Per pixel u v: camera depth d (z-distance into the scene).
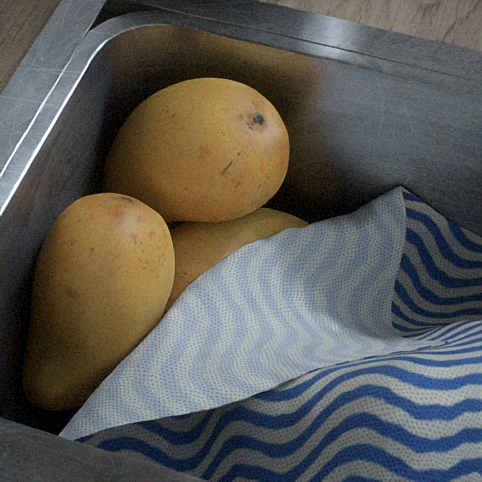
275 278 0.601
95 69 0.590
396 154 0.613
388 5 0.613
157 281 0.549
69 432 0.535
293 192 0.656
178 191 0.585
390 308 0.625
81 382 0.562
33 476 0.436
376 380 0.502
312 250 0.615
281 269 0.605
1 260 0.529
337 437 0.500
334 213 0.657
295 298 0.603
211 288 0.580
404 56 0.586
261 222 0.619
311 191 0.651
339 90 0.596
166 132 0.580
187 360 0.551
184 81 0.597
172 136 0.577
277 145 0.577
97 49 0.586
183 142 0.573
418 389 0.494
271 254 0.604
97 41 0.589
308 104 0.608
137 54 0.609
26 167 0.535
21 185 0.532
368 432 0.492
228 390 0.536
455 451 0.489
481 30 0.602
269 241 0.607
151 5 0.606
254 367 0.546
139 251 0.537
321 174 0.640
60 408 0.573
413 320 0.630
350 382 0.512
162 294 0.558
